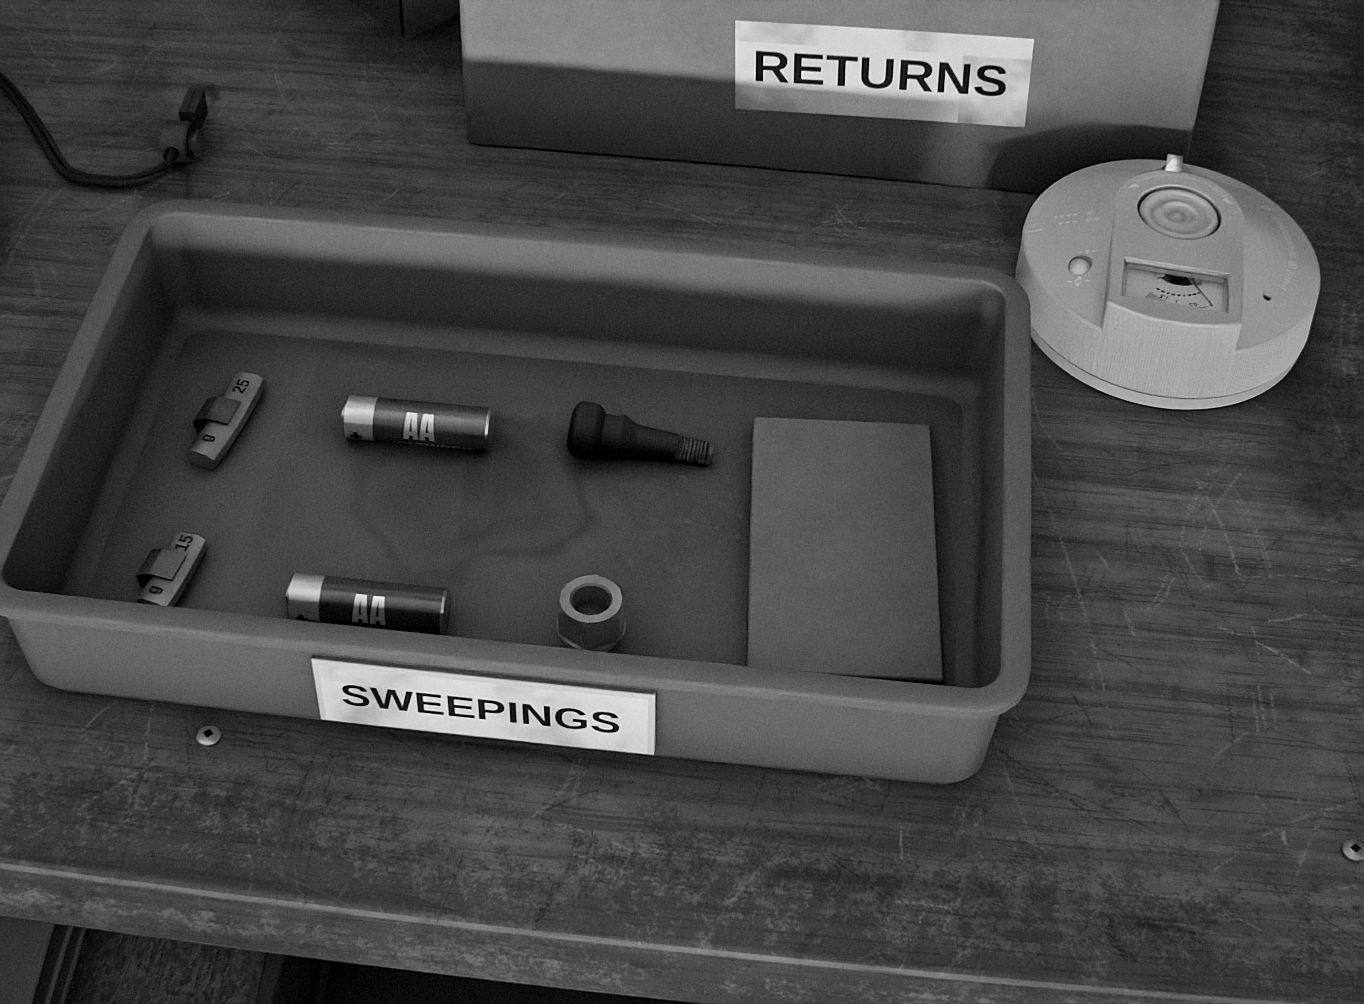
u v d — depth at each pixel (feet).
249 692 2.120
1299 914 2.026
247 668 2.088
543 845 2.066
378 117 2.841
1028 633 2.045
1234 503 2.395
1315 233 2.727
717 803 2.104
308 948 2.063
